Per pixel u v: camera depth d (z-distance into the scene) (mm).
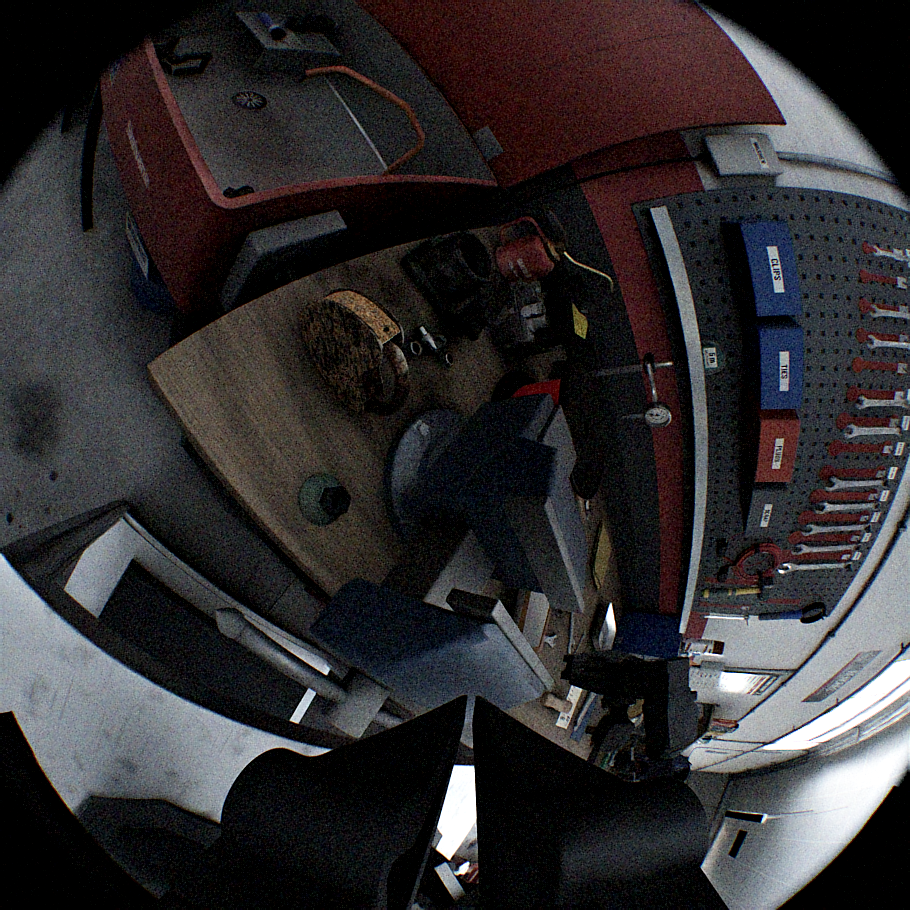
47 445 429
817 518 499
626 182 377
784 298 250
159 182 139
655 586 1094
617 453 791
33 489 389
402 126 411
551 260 440
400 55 258
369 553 297
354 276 275
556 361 640
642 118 228
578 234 505
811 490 481
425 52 250
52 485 448
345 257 805
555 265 556
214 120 208
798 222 202
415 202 387
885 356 187
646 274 490
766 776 2186
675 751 220
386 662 148
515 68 241
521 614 458
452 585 231
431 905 201
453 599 154
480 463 268
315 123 353
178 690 174
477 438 307
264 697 735
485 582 263
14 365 280
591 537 812
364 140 448
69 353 453
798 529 557
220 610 133
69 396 478
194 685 206
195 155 115
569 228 505
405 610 171
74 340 459
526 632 451
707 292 418
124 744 113
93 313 492
